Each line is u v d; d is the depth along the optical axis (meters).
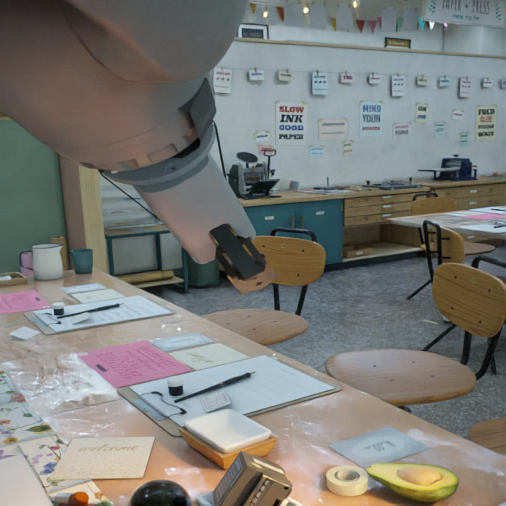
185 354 1.445
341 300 4.333
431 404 2.672
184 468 0.954
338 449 1.001
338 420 1.104
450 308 1.981
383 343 3.445
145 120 0.311
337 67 5.458
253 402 1.171
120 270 4.813
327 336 3.579
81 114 0.294
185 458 0.984
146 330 1.629
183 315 1.757
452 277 1.977
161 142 0.331
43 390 1.256
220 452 0.938
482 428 1.538
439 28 9.918
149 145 0.329
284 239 2.493
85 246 3.892
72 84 0.263
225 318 2.467
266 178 4.932
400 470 0.876
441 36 9.973
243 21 6.133
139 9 0.213
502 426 1.545
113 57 0.238
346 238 5.874
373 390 1.763
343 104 5.571
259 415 1.129
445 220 3.491
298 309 2.535
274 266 2.530
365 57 5.590
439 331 3.633
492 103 6.543
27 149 3.931
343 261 5.233
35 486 0.901
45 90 0.266
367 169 5.861
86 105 0.287
